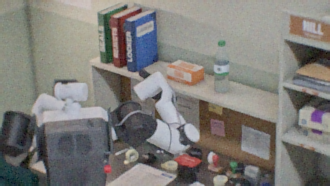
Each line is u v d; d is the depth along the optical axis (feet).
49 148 10.026
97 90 13.724
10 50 15.083
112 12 13.112
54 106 11.739
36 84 15.732
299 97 11.176
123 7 13.280
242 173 12.673
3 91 15.200
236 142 12.943
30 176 14.218
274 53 12.027
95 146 10.088
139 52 12.963
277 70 12.098
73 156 10.089
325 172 12.058
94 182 10.319
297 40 10.363
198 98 12.252
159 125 10.804
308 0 11.363
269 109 11.744
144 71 11.466
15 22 15.009
